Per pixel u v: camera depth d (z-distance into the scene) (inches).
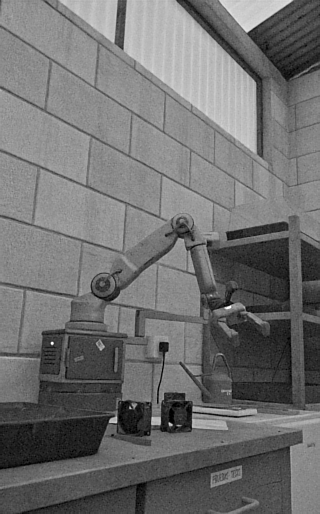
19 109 55.53
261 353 95.99
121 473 22.49
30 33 58.19
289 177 118.78
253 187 101.99
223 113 104.41
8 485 17.89
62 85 61.36
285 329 87.52
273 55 120.71
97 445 24.54
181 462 26.16
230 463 31.07
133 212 69.67
